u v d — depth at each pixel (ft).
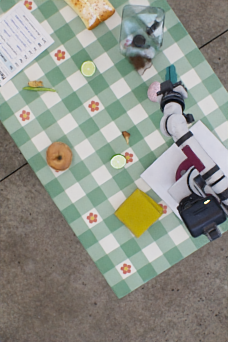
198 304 9.060
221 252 8.994
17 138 6.589
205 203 4.154
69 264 9.137
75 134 6.550
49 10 6.486
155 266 6.585
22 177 9.100
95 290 9.138
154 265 6.585
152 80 6.468
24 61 6.530
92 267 9.119
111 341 9.172
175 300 9.077
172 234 6.553
